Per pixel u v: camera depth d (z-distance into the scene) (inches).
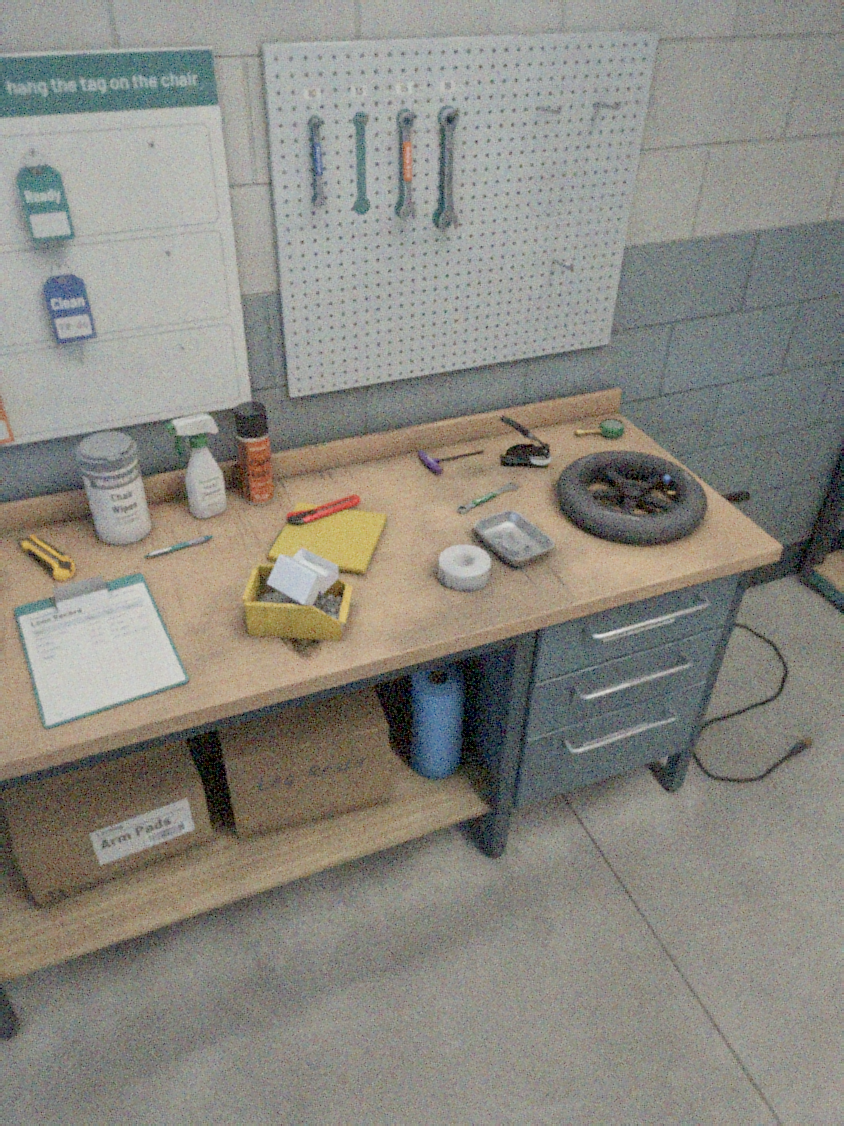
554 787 78.15
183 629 60.19
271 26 56.53
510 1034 69.96
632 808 87.34
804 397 97.84
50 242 58.23
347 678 58.25
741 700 99.26
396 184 65.16
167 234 60.84
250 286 65.85
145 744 56.38
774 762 92.33
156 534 68.72
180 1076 66.95
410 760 81.50
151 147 56.20
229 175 60.75
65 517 69.51
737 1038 70.10
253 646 59.02
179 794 69.36
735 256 82.43
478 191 68.02
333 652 58.75
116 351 64.13
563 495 71.50
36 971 73.07
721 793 89.02
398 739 84.08
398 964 74.26
